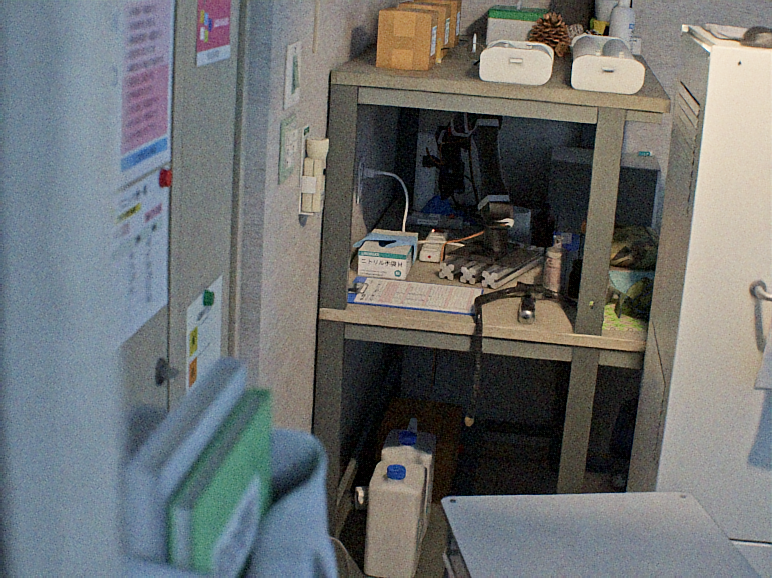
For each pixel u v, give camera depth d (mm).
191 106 1871
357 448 3466
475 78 2710
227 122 2091
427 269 3216
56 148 291
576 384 2805
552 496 2010
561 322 2848
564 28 3455
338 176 2751
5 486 319
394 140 3935
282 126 2271
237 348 2279
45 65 286
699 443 2192
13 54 286
